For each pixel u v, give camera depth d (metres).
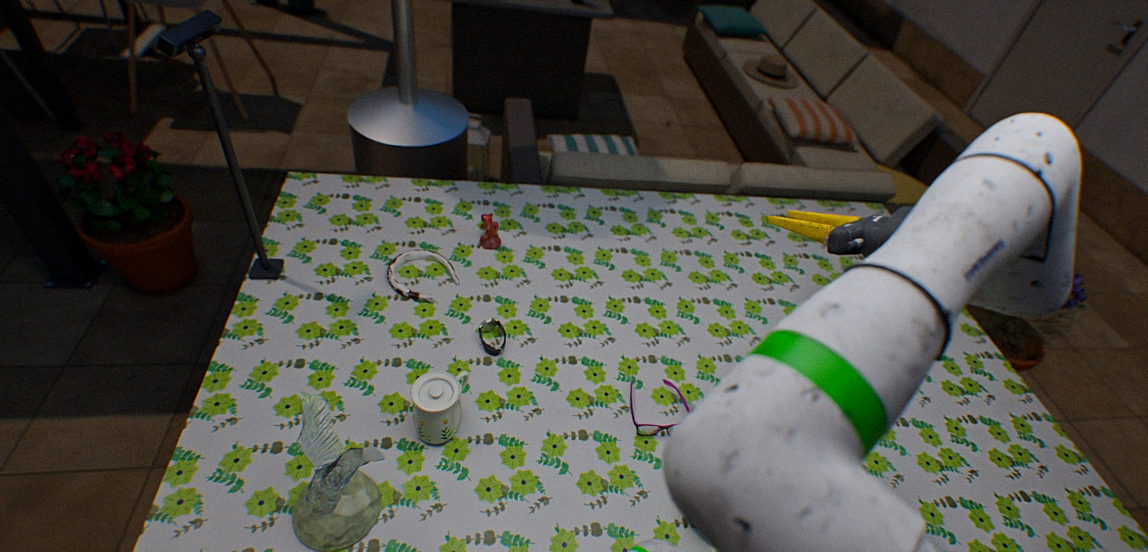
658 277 1.517
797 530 0.386
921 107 2.941
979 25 4.844
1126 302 3.292
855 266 0.522
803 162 3.038
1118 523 1.201
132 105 2.985
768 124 3.402
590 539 0.998
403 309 1.297
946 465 1.235
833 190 2.249
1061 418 2.551
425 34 4.317
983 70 4.802
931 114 2.891
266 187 2.784
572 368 1.257
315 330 1.217
